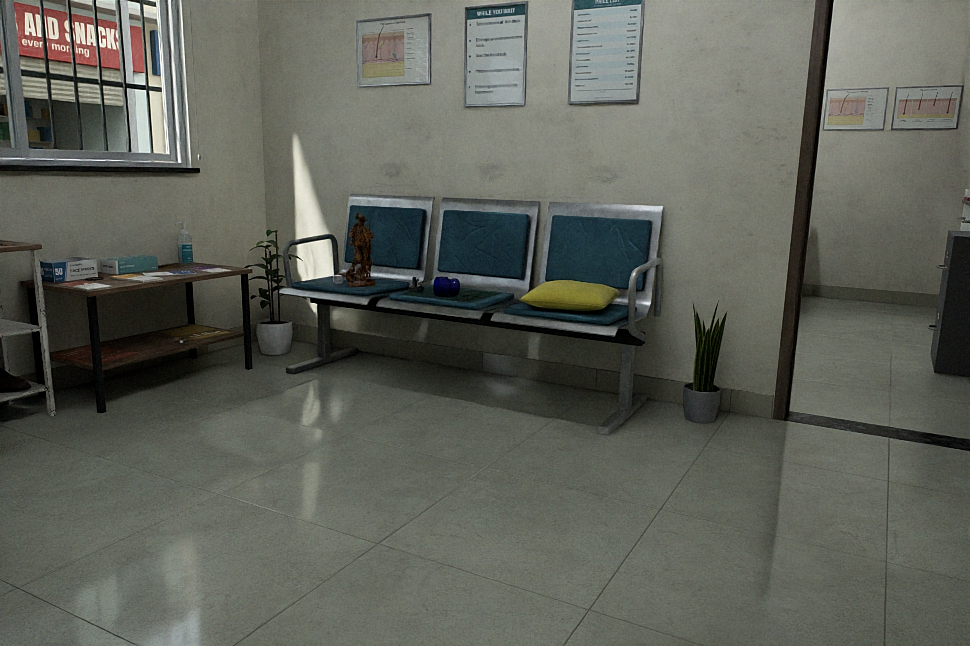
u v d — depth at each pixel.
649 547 1.983
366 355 3.957
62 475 2.364
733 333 3.077
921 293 5.844
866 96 5.800
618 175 3.198
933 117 5.612
